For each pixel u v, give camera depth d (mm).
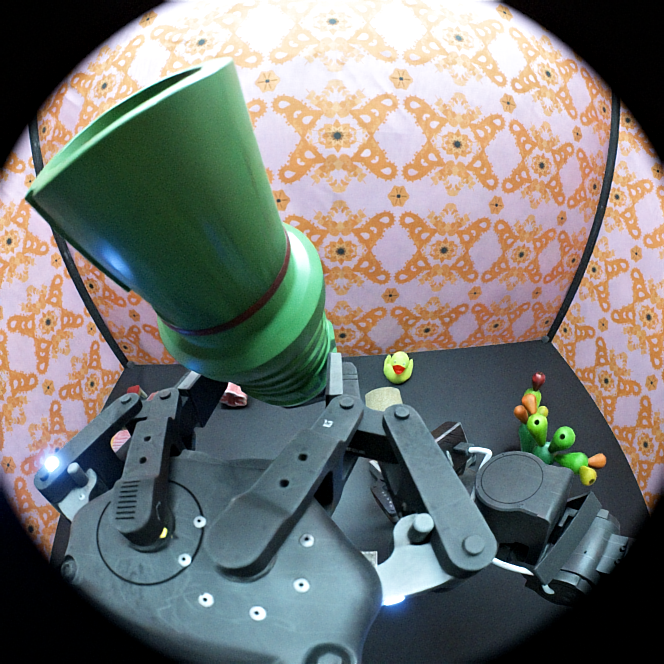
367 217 457
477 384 588
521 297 588
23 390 279
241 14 190
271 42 238
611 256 403
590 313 506
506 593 217
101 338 569
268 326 71
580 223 439
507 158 368
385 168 398
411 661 156
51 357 378
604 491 292
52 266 377
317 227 466
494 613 194
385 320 617
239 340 69
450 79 281
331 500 71
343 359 682
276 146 364
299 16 207
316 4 191
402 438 71
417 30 222
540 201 418
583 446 396
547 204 420
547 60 202
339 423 78
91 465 56
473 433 485
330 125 347
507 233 474
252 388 100
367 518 373
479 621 190
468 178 403
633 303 349
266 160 379
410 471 60
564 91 239
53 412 359
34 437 282
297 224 460
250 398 589
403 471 64
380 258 513
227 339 67
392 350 684
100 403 535
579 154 327
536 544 103
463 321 632
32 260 310
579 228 448
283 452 61
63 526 256
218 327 59
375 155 383
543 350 659
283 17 206
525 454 152
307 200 432
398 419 79
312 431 69
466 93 295
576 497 121
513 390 559
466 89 290
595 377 486
